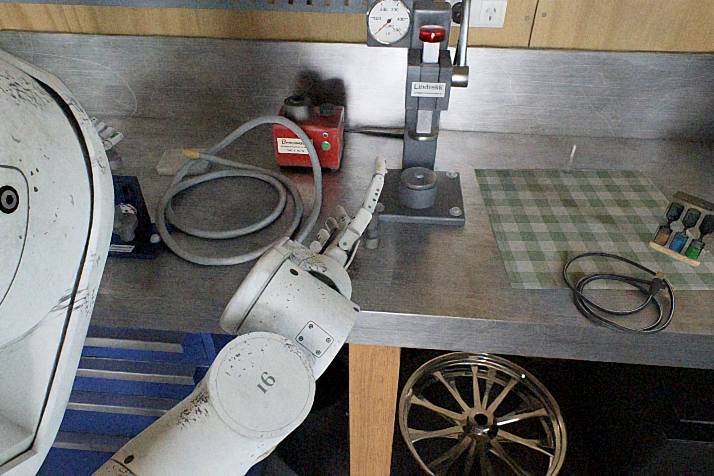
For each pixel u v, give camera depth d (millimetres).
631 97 1086
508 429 1511
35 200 139
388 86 1117
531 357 1681
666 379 1071
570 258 824
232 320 403
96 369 951
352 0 1015
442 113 1146
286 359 374
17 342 168
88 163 166
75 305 165
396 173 996
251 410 344
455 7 975
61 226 151
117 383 1017
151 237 837
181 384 1000
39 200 141
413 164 946
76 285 167
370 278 787
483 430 1367
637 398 1119
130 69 1145
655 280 756
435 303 746
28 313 155
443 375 1600
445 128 1169
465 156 1080
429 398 1592
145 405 1027
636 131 1133
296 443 1264
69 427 1147
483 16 991
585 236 869
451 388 1499
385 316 737
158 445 315
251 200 950
